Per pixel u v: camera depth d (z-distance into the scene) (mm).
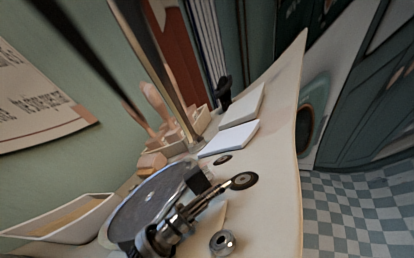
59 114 238
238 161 128
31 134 221
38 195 220
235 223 90
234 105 225
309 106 707
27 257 173
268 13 803
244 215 91
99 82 278
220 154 156
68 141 240
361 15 593
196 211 82
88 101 263
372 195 914
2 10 228
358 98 706
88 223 174
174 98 157
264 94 216
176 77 384
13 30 230
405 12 588
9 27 229
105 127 272
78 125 248
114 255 140
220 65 578
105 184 263
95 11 295
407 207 802
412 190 842
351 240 844
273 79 222
